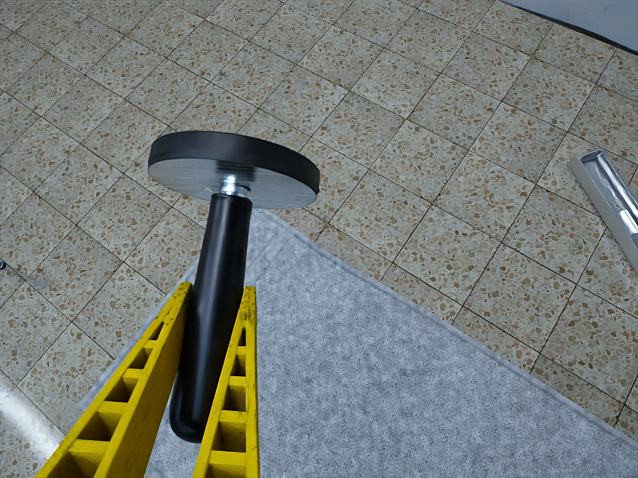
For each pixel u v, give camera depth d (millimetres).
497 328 530
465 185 605
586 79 652
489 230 577
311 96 685
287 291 567
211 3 782
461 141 631
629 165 594
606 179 588
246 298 167
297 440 500
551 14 698
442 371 514
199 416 155
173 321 155
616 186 583
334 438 497
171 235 616
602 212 562
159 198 641
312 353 535
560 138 619
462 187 604
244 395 136
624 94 636
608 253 552
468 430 488
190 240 611
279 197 187
